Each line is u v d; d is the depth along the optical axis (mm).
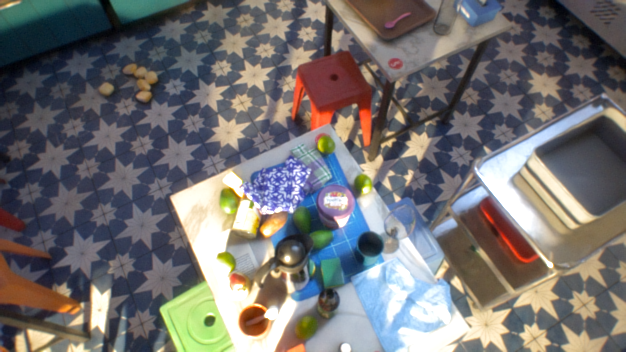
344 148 1468
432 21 1758
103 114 2431
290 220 1338
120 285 1975
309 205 1363
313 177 1383
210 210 1357
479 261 1881
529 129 2392
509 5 2863
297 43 2694
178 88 2521
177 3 2726
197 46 2679
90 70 2584
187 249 2058
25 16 2361
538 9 2846
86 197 2186
